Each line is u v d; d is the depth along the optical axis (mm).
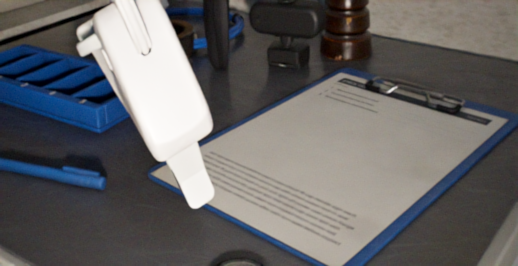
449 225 518
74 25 1024
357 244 494
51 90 738
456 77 785
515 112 694
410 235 508
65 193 582
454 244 496
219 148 637
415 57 848
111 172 612
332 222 520
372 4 956
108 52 334
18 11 1106
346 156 614
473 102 712
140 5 338
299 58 820
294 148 632
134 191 580
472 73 794
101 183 578
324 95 741
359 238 500
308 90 755
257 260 488
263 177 586
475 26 875
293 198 553
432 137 642
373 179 576
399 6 932
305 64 839
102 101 745
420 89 731
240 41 929
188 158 412
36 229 534
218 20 805
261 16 822
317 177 582
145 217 543
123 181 596
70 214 551
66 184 595
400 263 479
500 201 546
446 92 747
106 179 601
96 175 580
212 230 524
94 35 397
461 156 607
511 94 735
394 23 944
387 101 721
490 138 637
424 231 512
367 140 641
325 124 676
